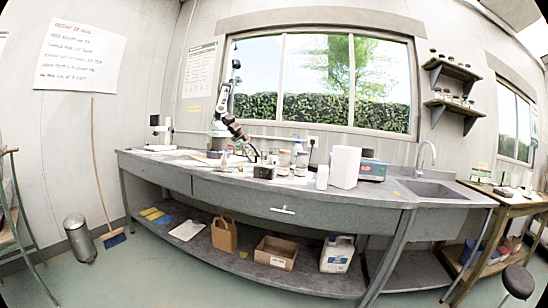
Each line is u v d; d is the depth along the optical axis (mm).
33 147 390
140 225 1467
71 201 764
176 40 1623
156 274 913
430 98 932
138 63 1324
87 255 676
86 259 656
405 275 786
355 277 847
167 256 1151
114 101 1169
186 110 1642
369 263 1006
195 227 1331
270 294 953
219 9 1401
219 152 1086
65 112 676
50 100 501
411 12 832
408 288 659
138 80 1390
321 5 1099
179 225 1311
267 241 1184
